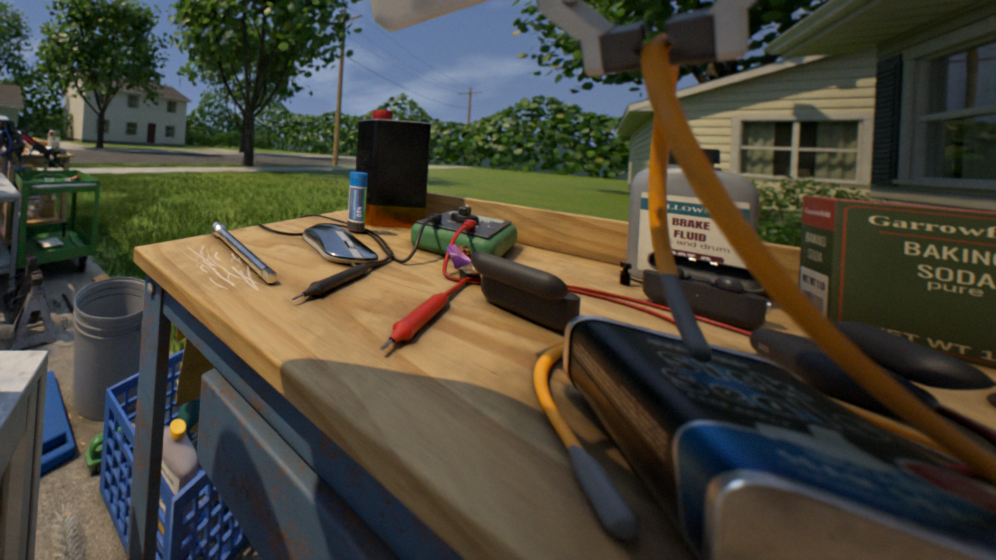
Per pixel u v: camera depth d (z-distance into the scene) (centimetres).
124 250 250.3
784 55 352.5
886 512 8.0
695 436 10.3
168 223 338.4
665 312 28.2
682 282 28.3
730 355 14.5
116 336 102.0
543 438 14.5
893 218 25.3
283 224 50.4
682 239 32.7
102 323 101.2
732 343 23.8
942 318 23.9
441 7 16.2
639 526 11.2
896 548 7.7
